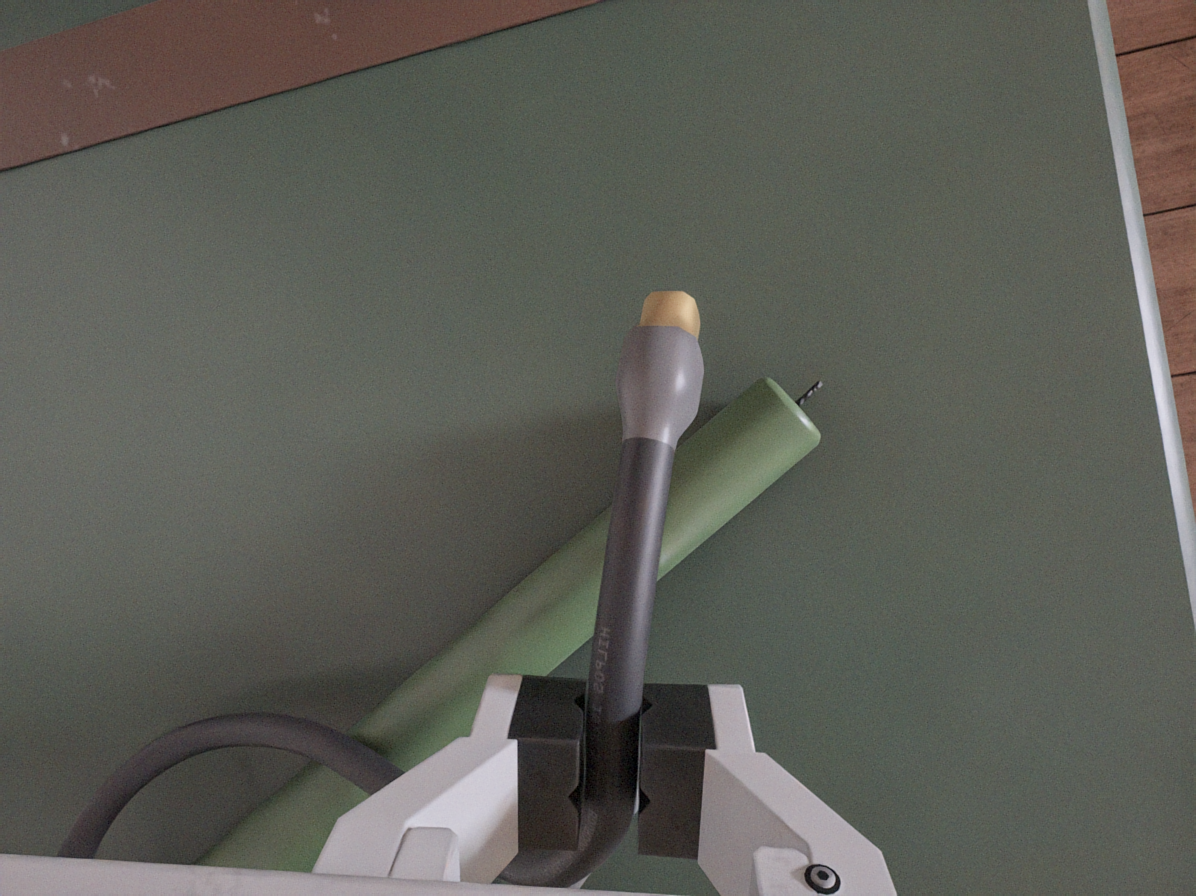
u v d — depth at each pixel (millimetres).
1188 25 721
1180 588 166
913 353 175
